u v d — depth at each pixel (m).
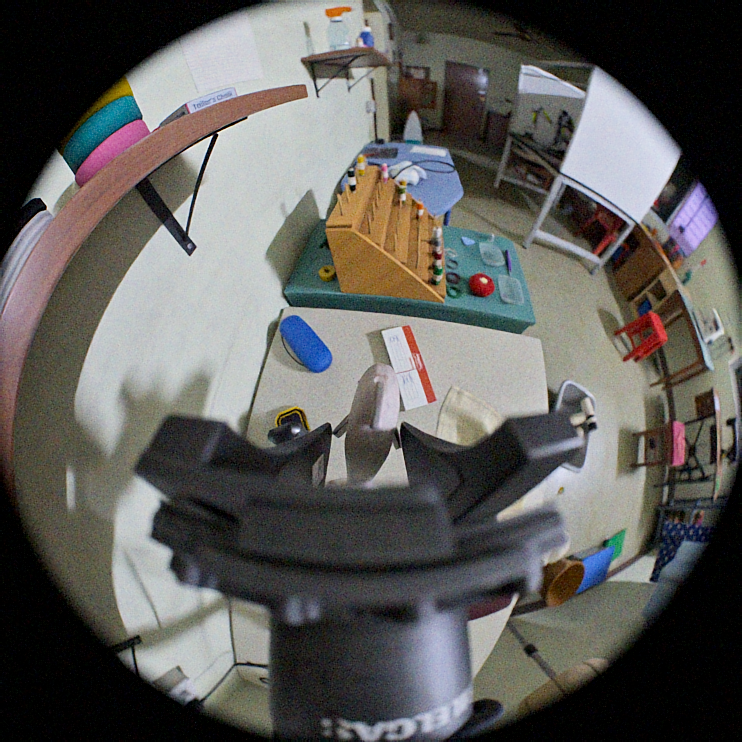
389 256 0.363
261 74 0.131
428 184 0.630
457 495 0.059
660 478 0.660
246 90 0.140
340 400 0.430
